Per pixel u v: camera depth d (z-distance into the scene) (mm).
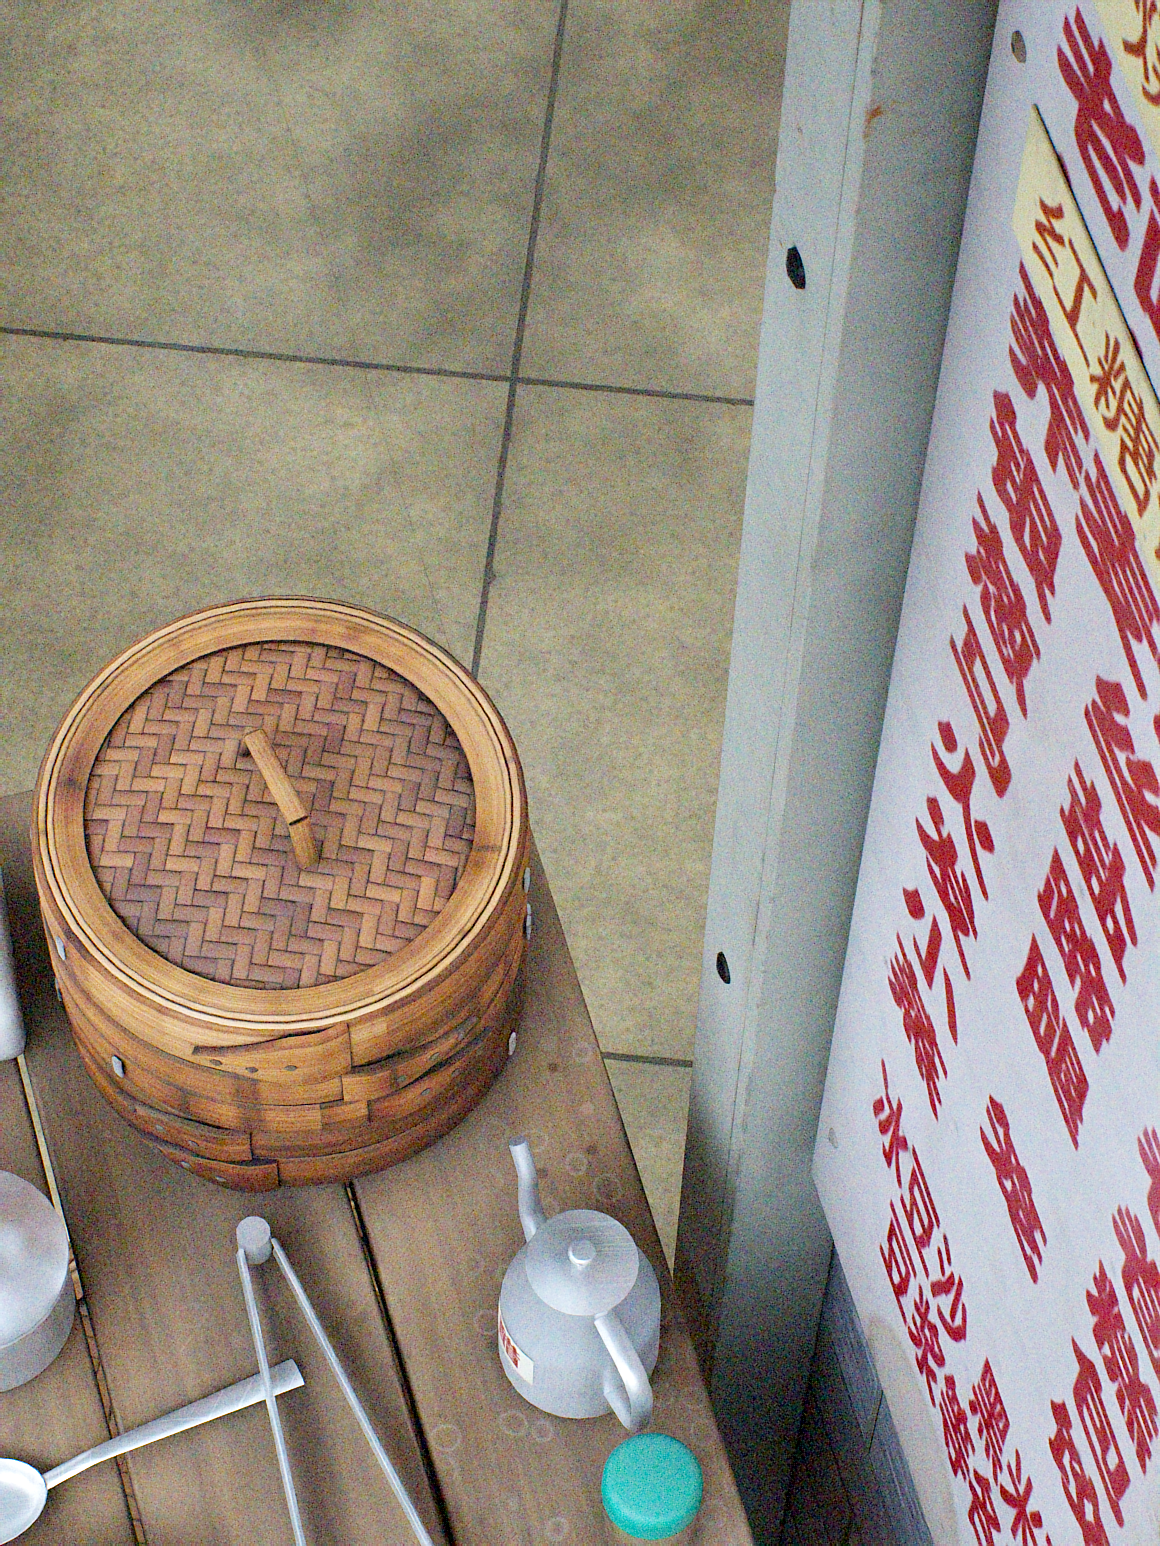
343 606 1894
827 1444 2228
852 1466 2168
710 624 2987
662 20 3215
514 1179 1965
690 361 3082
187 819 1844
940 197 1289
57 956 1872
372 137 3165
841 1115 1829
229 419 3056
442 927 1826
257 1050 1807
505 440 3051
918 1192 1707
